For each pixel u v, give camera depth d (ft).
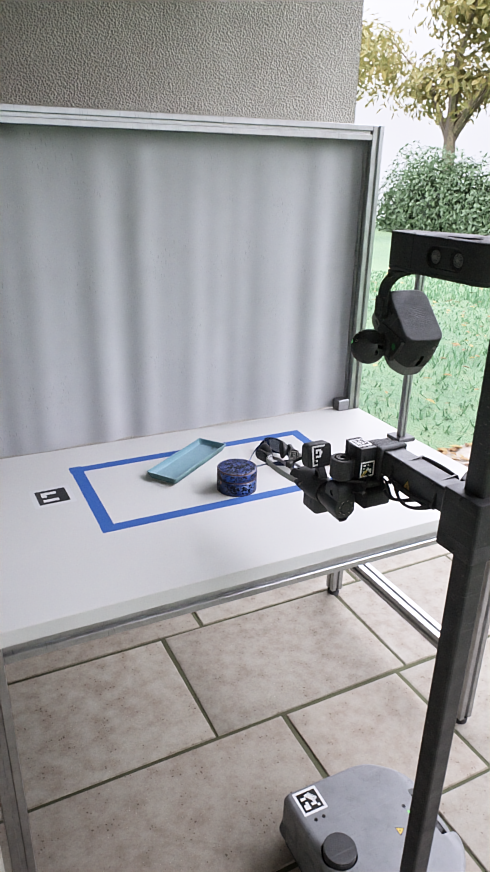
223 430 6.443
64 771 5.575
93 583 4.029
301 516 4.864
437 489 3.362
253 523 4.753
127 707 6.250
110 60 7.476
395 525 4.767
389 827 4.593
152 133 5.331
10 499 5.023
